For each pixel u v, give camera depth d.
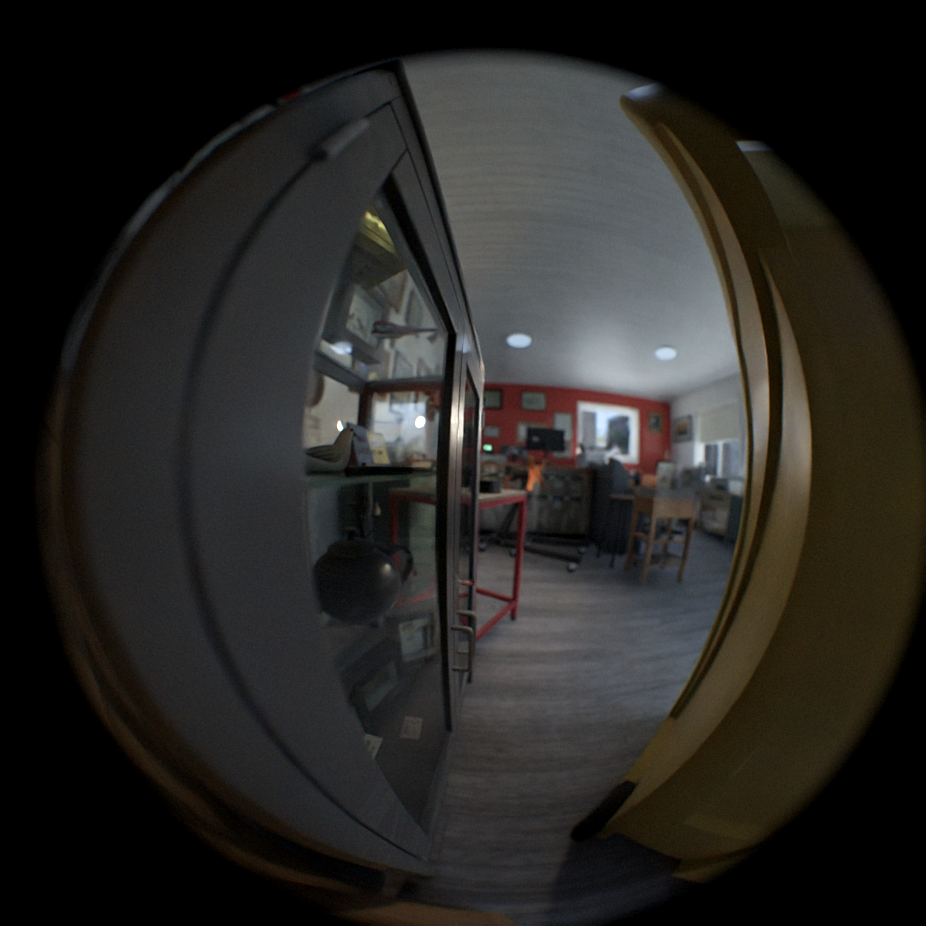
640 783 0.229
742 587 0.311
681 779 0.111
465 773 0.435
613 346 2.993
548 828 0.236
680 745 0.191
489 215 1.101
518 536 1.285
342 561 0.392
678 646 0.928
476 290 2.112
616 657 0.950
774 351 0.124
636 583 1.753
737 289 0.168
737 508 2.286
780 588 0.116
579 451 5.006
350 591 0.364
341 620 0.380
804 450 0.095
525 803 0.328
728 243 0.097
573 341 3.069
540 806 0.313
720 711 0.129
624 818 0.138
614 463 2.429
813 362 0.063
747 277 0.097
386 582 0.413
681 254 1.024
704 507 3.292
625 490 2.447
